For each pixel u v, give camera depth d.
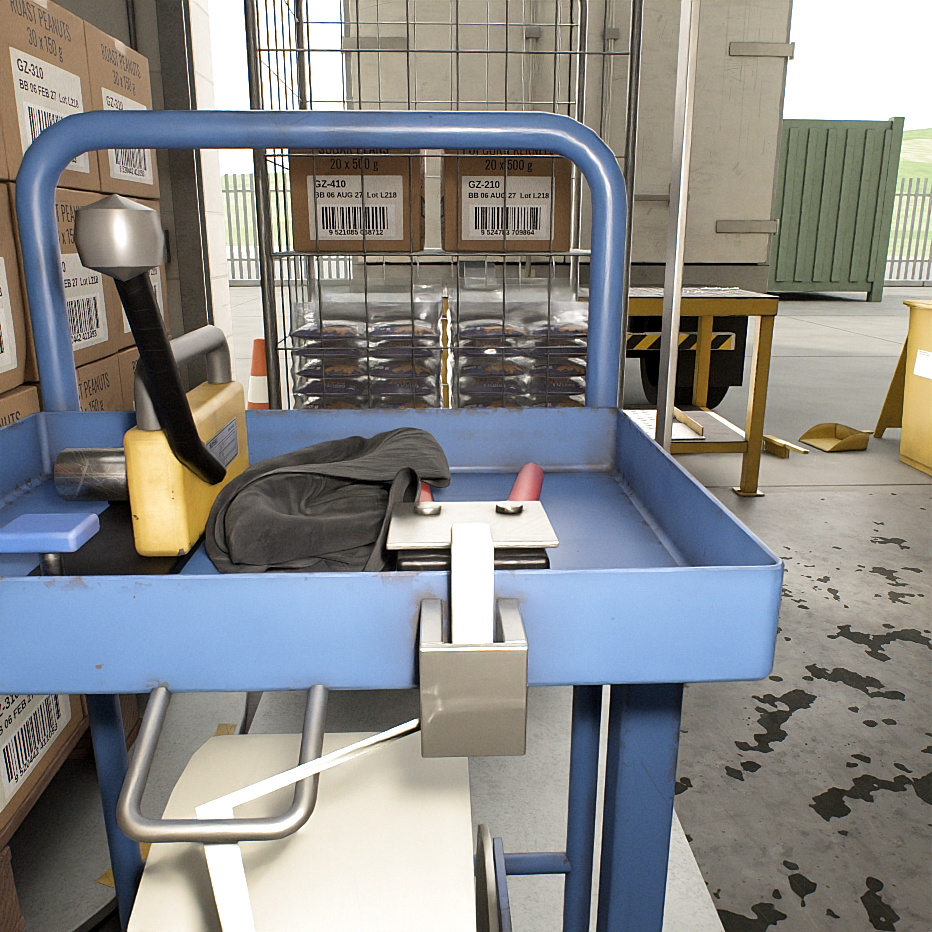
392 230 1.858
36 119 1.092
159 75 2.397
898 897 1.183
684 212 0.532
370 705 1.583
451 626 0.291
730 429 3.186
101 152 1.314
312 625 0.306
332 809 0.505
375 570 0.368
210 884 0.459
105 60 1.326
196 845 0.478
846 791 1.414
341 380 1.947
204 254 2.514
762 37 3.535
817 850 1.277
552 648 0.312
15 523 0.372
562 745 1.519
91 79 1.276
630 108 1.678
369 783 0.526
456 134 0.548
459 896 0.456
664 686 0.615
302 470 0.445
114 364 1.364
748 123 3.630
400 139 0.549
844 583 2.269
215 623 0.304
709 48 3.539
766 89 3.594
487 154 1.831
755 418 2.969
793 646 1.920
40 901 1.075
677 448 2.999
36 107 1.092
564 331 1.873
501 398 1.970
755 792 1.414
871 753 1.519
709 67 3.560
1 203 1.012
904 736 1.570
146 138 0.542
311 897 0.454
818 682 1.764
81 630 0.302
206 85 2.517
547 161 1.843
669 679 0.319
